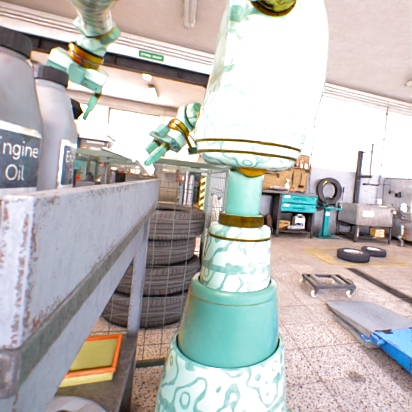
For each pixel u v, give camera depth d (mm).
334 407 1308
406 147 7294
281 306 2355
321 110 6456
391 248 5617
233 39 648
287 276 3167
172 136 852
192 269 2003
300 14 654
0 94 234
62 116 351
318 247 4966
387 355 1787
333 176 6623
